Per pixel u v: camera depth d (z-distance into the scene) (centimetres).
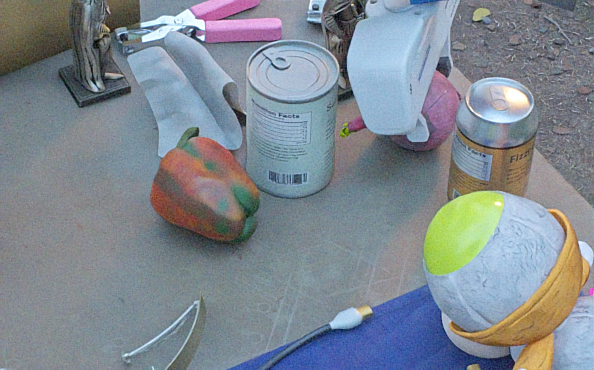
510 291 120.3
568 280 121.6
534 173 148.7
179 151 138.6
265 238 142.4
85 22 148.4
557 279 120.7
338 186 147.0
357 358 133.2
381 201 145.8
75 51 152.6
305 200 145.7
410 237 142.8
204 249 141.3
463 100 137.9
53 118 152.3
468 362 133.1
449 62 150.0
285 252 141.3
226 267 139.9
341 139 151.2
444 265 121.8
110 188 146.2
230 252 141.1
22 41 155.1
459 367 132.8
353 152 150.0
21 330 134.6
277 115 139.4
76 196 145.4
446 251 121.6
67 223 143.1
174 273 139.3
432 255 122.8
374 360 133.1
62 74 155.3
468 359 133.4
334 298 137.7
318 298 137.7
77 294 137.4
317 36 161.3
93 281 138.5
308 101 138.3
